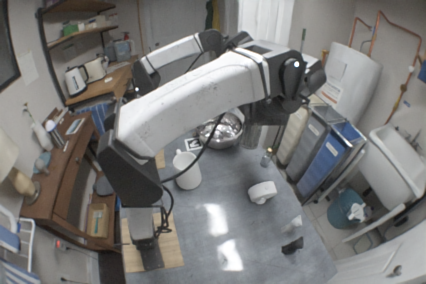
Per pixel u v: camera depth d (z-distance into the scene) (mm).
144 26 1747
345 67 774
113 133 124
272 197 576
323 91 1050
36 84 477
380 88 851
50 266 311
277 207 544
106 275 698
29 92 422
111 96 926
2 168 164
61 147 581
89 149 1135
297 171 1175
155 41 2035
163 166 661
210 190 597
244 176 649
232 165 691
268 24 725
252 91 174
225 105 178
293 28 868
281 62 157
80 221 783
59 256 423
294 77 173
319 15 802
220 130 846
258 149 767
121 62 1437
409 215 578
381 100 872
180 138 808
